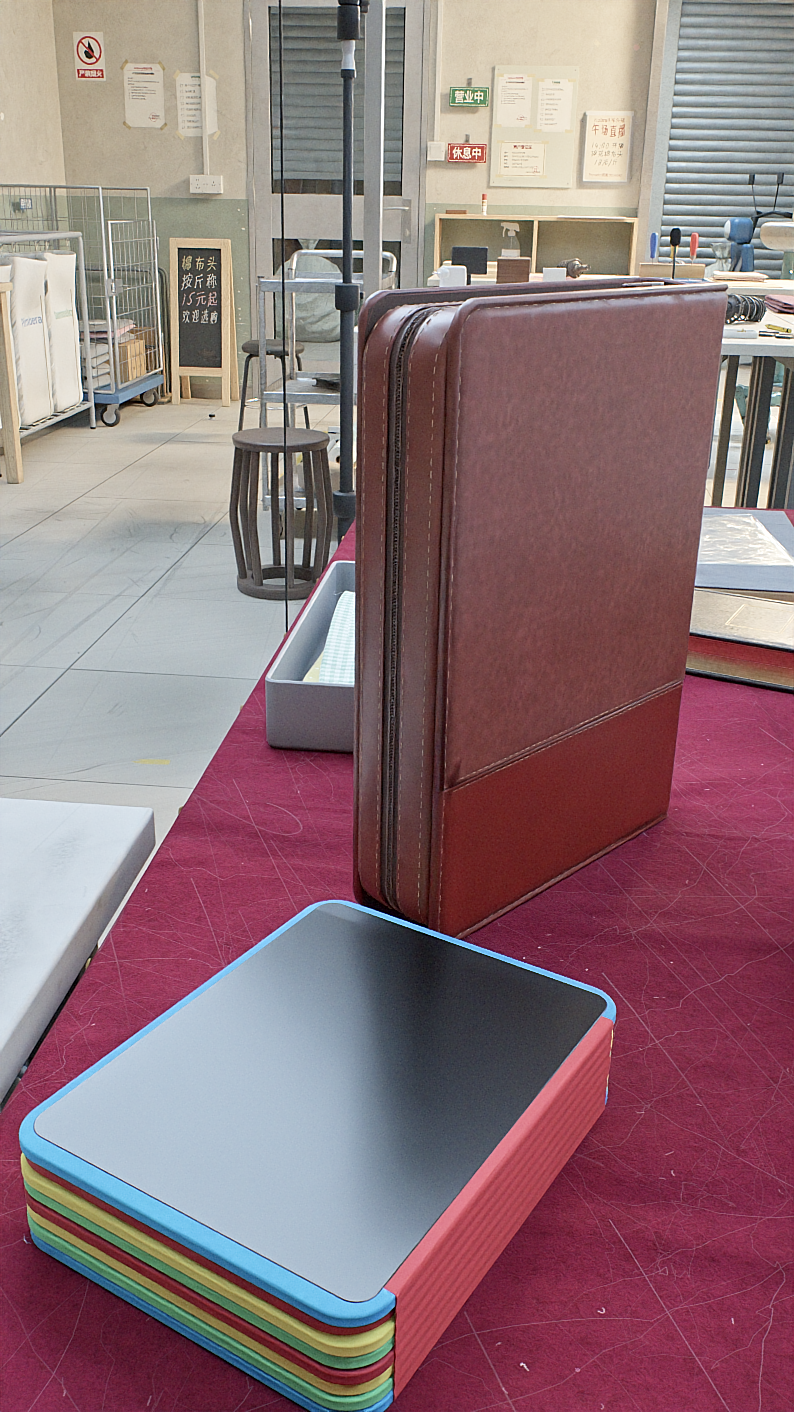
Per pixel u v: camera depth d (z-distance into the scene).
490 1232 0.383
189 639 3.262
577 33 6.224
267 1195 0.363
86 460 5.405
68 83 6.563
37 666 3.056
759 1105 0.466
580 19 6.200
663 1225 0.410
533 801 0.576
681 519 0.602
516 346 0.477
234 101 6.510
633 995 0.529
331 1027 0.437
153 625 3.361
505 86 6.340
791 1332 0.372
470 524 0.486
